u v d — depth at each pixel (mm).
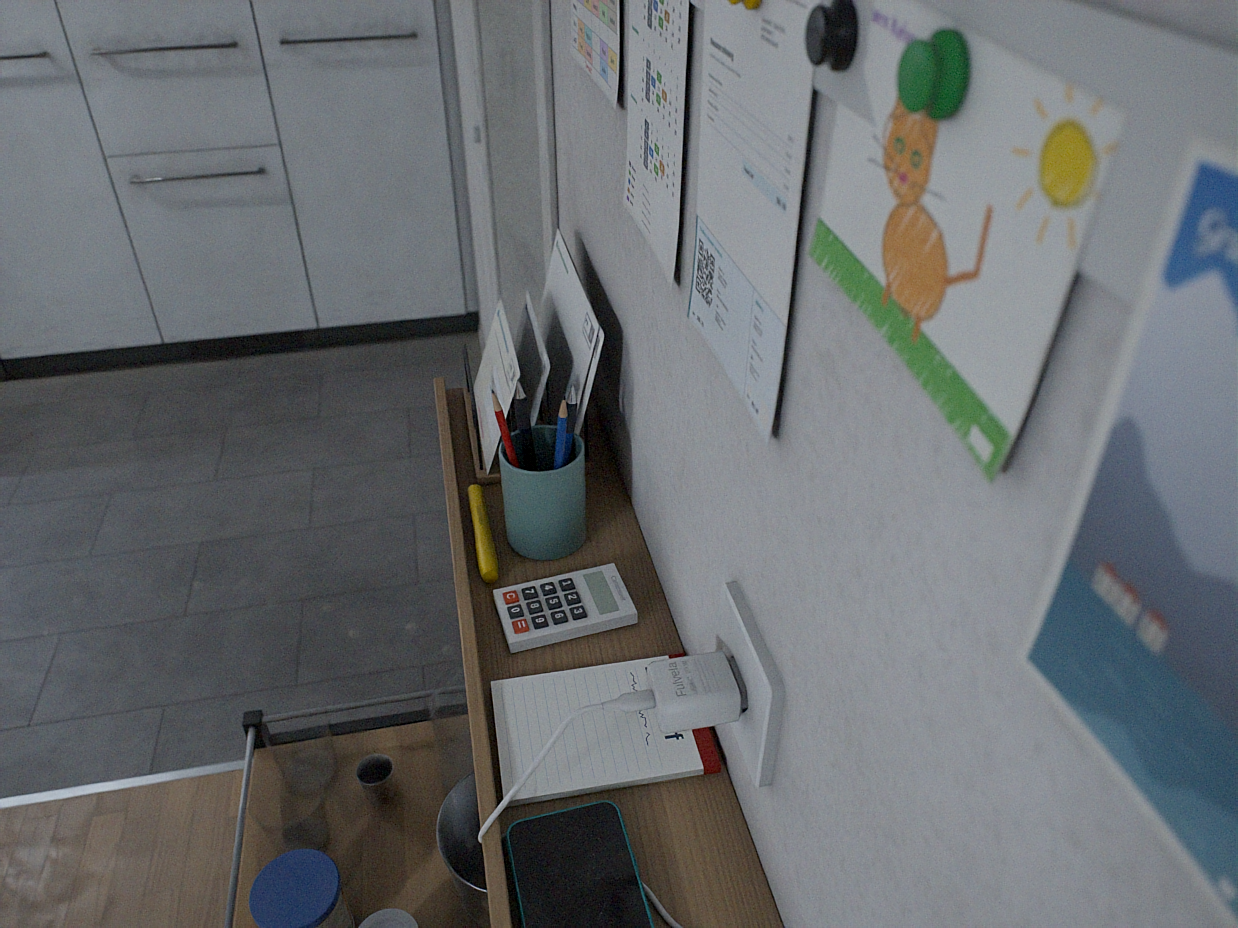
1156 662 215
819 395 405
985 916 317
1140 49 198
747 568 542
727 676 546
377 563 2607
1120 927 247
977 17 253
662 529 763
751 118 431
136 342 3392
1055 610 249
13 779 2039
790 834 523
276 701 2215
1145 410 209
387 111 3116
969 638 306
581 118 895
